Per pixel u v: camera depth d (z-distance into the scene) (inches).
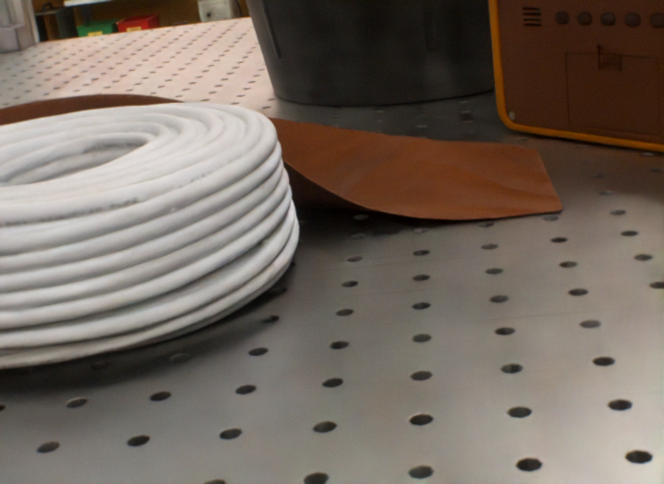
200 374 12.55
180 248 12.88
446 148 19.07
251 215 13.79
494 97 24.90
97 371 13.00
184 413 11.65
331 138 19.90
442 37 24.70
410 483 9.75
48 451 11.45
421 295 13.99
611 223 15.68
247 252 14.03
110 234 12.36
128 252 12.47
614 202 16.57
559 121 20.39
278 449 10.64
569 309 12.96
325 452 10.47
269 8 26.26
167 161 13.50
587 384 11.11
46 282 12.23
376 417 11.01
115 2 279.13
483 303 13.47
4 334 12.47
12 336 12.45
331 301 14.19
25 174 16.32
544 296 13.44
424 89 25.27
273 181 14.45
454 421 10.73
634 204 16.36
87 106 18.04
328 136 19.93
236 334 13.54
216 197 13.19
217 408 11.66
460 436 10.43
